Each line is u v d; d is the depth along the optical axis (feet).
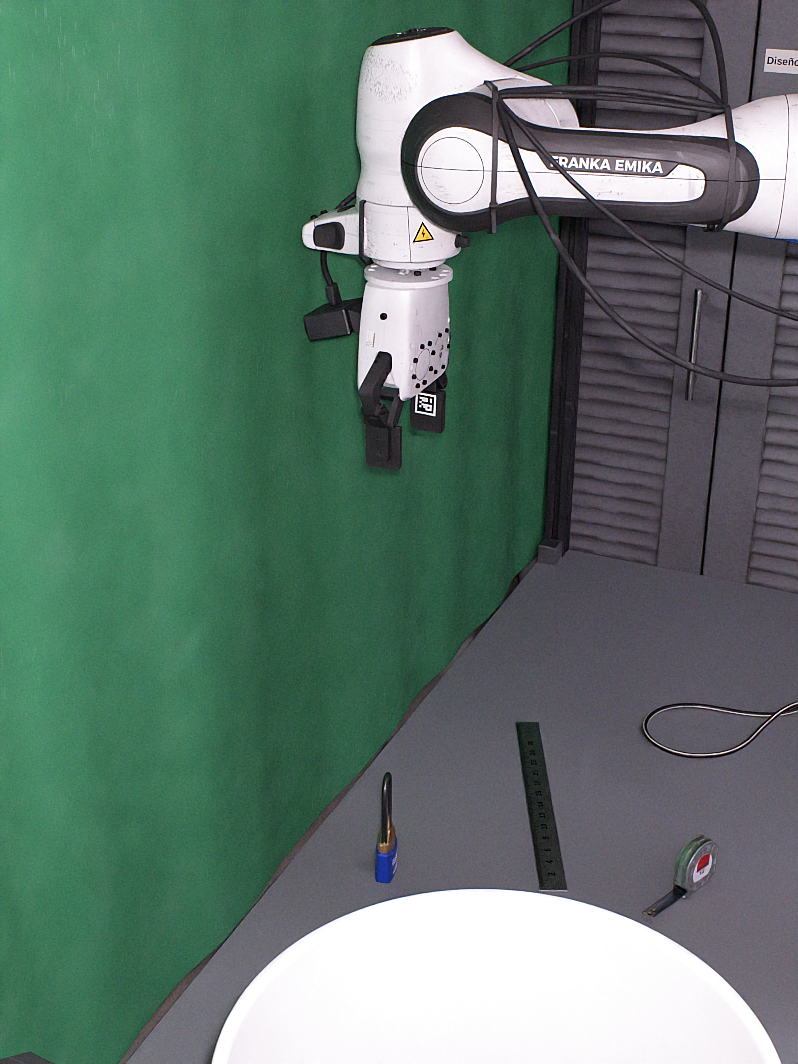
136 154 3.580
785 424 7.459
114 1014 4.224
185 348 3.922
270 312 4.364
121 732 4.008
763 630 6.610
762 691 6.149
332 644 5.193
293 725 5.022
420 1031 3.192
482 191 3.660
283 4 4.110
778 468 7.572
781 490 7.595
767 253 7.164
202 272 3.940
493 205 3.653
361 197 4.121
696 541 7.877
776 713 5.941
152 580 4.009
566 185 3.621
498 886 5.017
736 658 6.388
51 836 3.780
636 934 2.997
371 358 4.235
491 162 3.627
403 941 3.091
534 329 6.627
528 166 3.622
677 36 6.965
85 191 3.432
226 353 4.142
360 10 4.514
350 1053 3.127
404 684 5.910
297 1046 3.000
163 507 3.983
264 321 4.339
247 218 4.135
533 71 6.033
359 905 4.924
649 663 6.344
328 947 2.991
